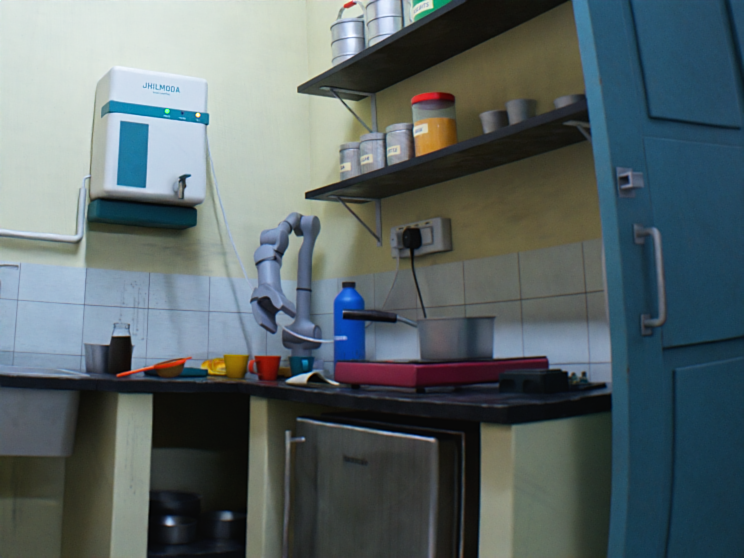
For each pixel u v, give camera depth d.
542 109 1.837
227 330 2.504
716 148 1.277
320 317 2.553
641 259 1.135
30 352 2.288
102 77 2.593
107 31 2.746
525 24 1.941
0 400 1.840
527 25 1.934
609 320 1.115
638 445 1.018
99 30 2.738
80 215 2.462
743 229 1.236
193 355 2.440
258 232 2.668
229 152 2.737
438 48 2.132
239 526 1.989
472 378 1.493
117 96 2.470
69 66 2.657
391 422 1.516
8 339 2.281
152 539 1.920
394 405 1.381
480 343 1.601
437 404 1.275
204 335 2.475
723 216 1.228
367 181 2.141
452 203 2.081
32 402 1.862
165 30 2.820
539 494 1.100
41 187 2.485
